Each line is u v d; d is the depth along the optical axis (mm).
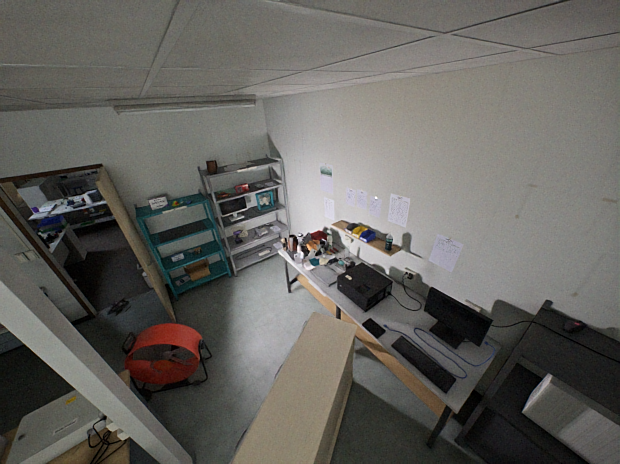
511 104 1289
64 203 5774
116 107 1750
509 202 1448
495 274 1658
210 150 3412
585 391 1060
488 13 443
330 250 3042
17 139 2321
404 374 2174
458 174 1635
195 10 339
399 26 475
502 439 1781
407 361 1714
